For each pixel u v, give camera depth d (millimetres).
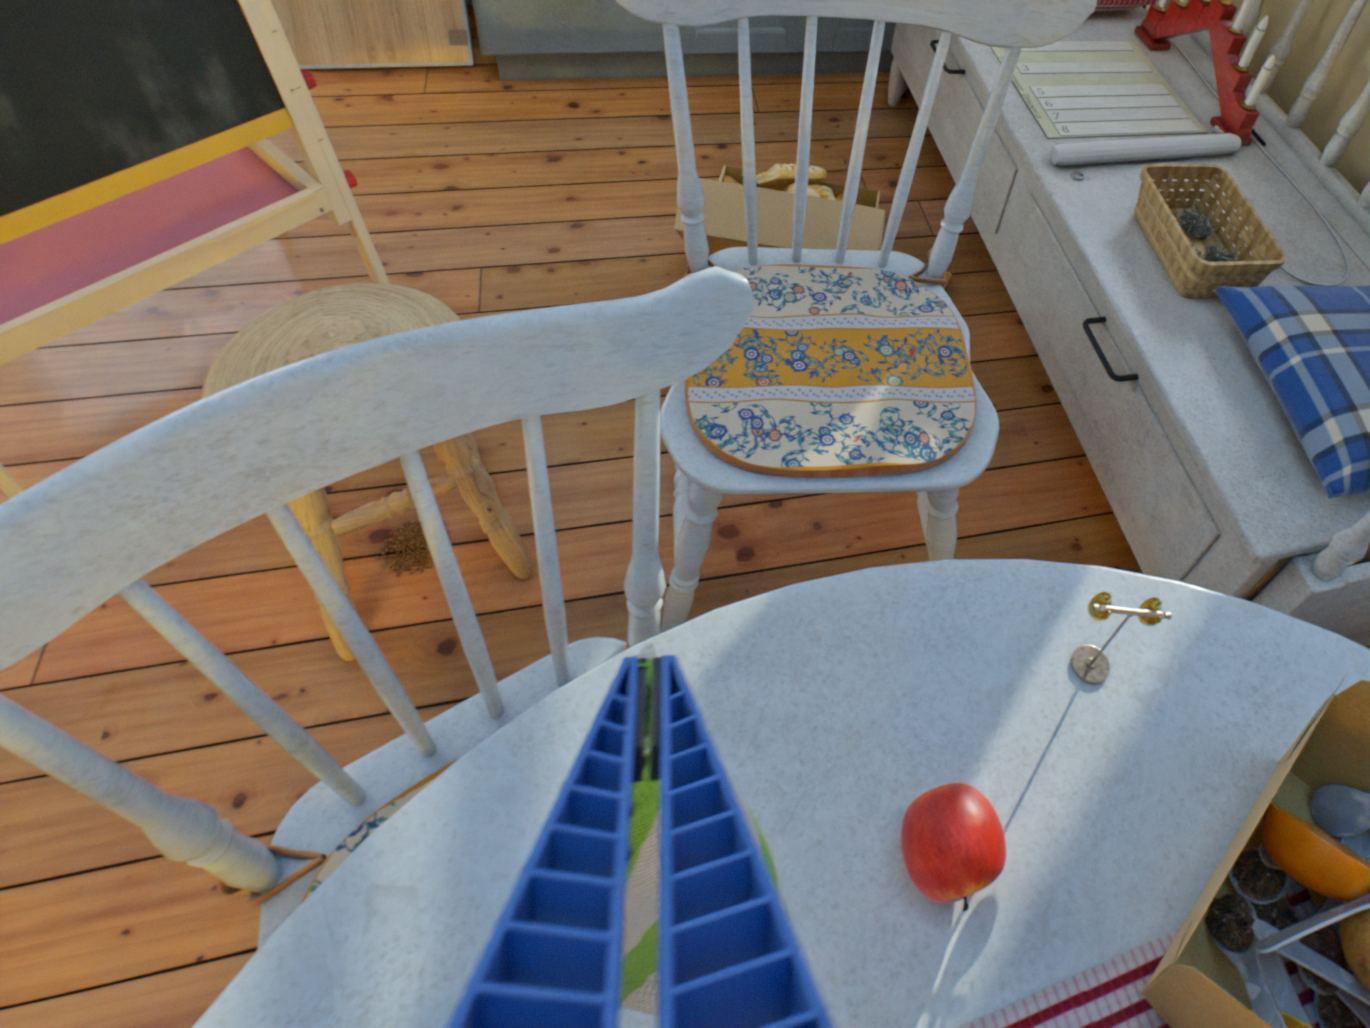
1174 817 626
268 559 1409
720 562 1514
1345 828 615
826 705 647
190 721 1238
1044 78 1830
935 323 1317
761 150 2299
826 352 1253
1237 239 1503
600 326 668
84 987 1036
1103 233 1518
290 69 1358
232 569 1390
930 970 546
